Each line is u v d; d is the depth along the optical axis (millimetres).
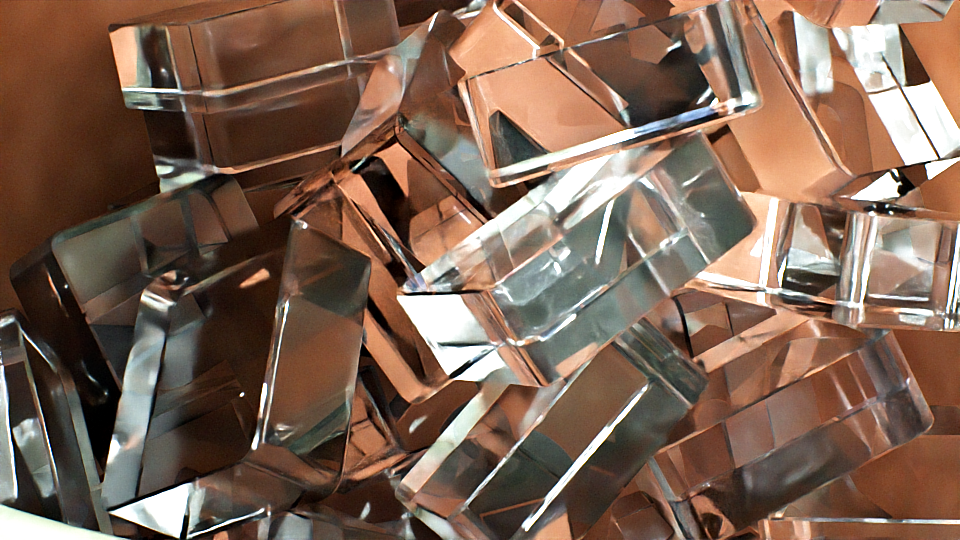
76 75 443
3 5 418
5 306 434
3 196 431
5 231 433
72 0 434
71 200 454
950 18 430
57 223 451
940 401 451
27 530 153
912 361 462
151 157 474
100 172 460
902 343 466
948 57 436
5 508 156
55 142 444
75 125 448
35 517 156
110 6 444
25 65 429
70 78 442
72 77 442
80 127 450
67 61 439
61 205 451
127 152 465
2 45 420
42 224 446
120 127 461
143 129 467
